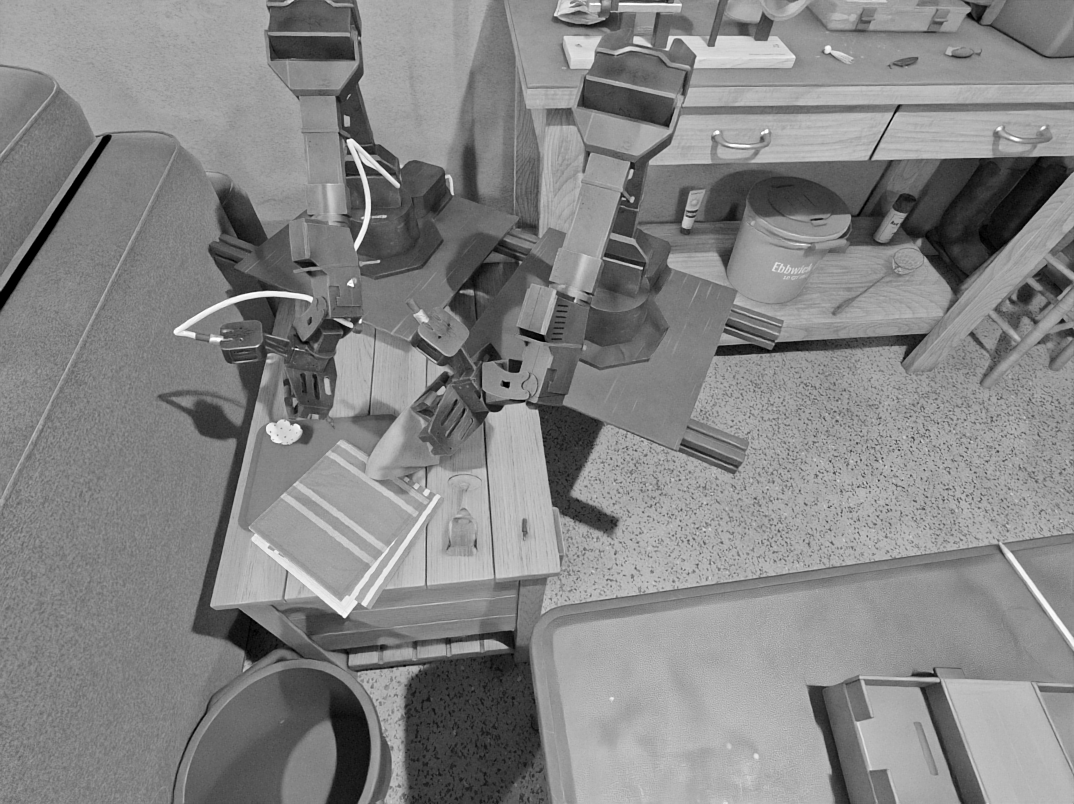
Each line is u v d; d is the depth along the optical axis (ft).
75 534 2.145
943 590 2.024
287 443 2.617
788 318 5.165
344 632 2.909
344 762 3.543
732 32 3.452
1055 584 2.056
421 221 3.457
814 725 1.746
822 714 1.766
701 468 4.999
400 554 2.365
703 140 3.349
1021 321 6.342
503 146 5.256
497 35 4.495
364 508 2.464
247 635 3.659
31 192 2.626
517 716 3.772
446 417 2.094
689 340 2.989
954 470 5.102
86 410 2.267
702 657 1.852
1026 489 5.015
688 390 2.783
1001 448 5.272
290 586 2.275
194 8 4.123
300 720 3.456
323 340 2.247
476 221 3.529
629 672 1.815
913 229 6.677
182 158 3.246
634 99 1.715
